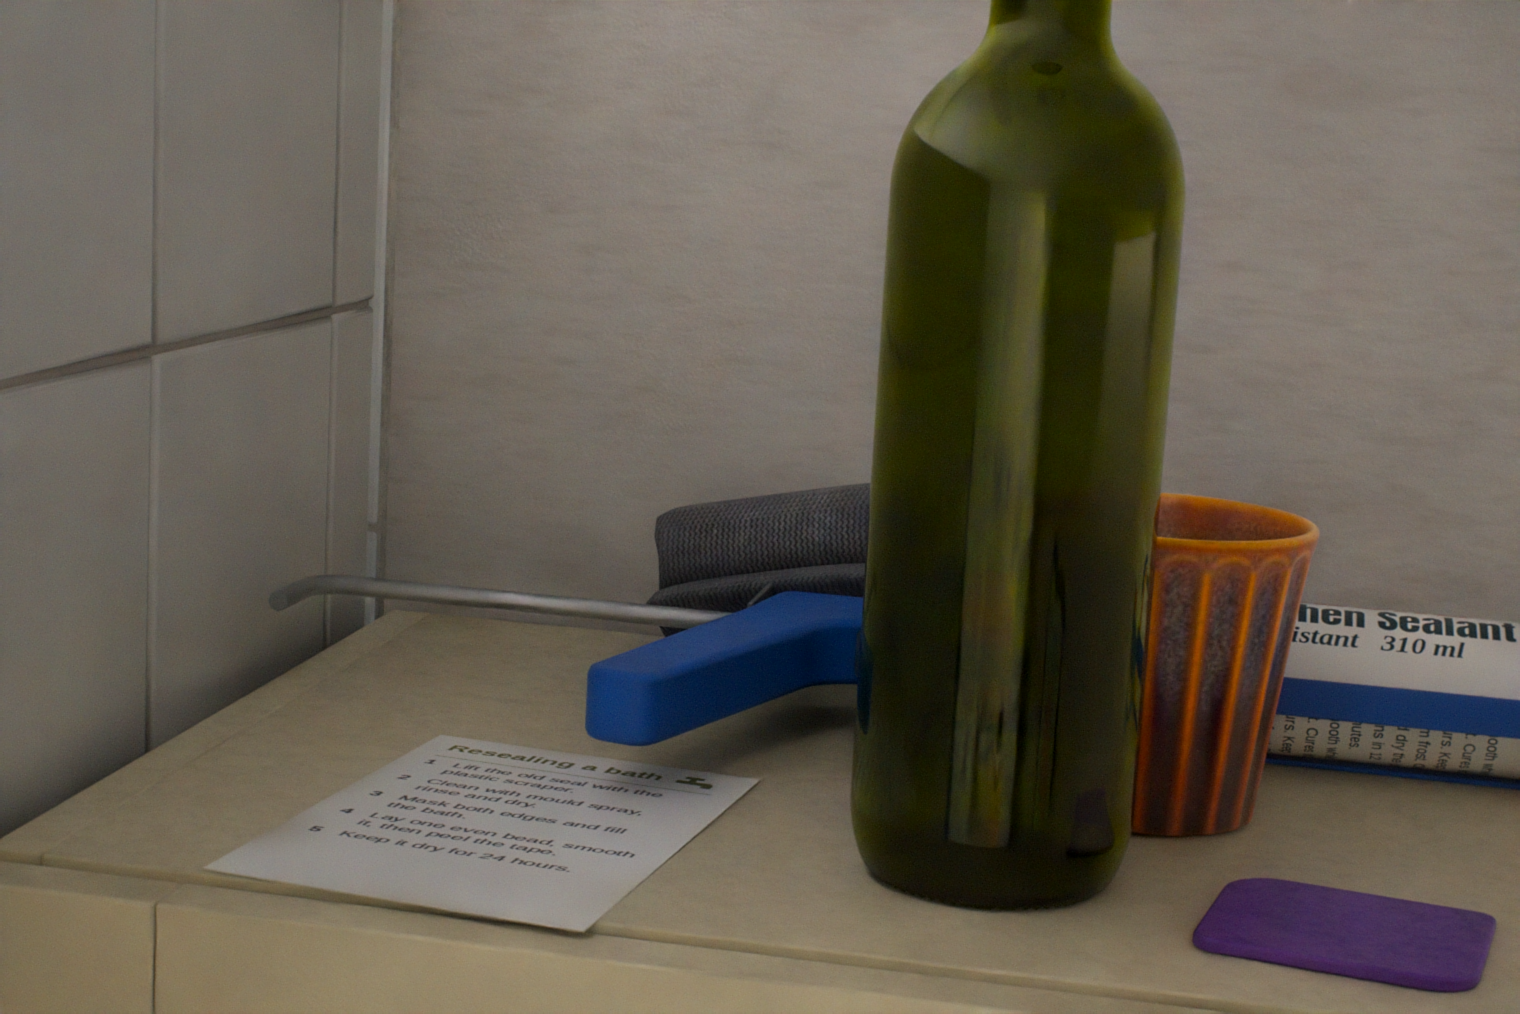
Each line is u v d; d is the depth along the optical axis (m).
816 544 0.877
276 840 0.671
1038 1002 0.592
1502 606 0.892
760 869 0.672
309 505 0.900
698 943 0.620
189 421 0.789
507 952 0.609
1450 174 0.872
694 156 0.923
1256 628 0.709
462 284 0.948
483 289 0.947
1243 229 0.889
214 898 0.631
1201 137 0.886
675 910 0.636
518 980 0.609
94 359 0.724
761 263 0.924
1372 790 0.786
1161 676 0.707
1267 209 0.886
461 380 0.954
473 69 0.934
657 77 0.921
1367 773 0.805
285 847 0.665
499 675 0.869
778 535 0.882
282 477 0.872
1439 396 0.885
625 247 0.934
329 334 0.904
